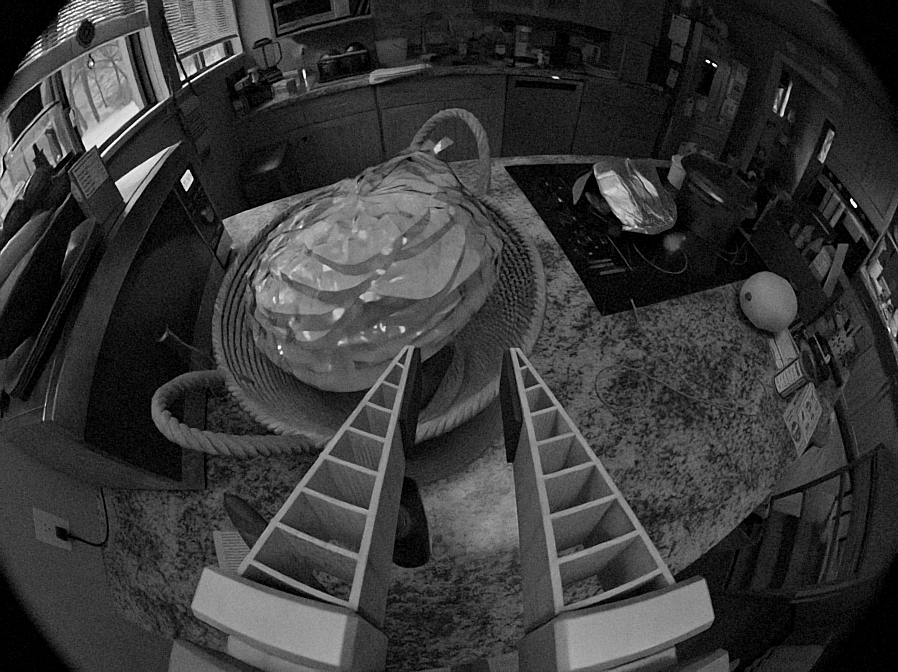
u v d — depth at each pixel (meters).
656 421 0.466
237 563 0.351
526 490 0.070
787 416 0.432
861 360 0.880
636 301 0.589
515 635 0.310
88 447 0.195
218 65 1.054
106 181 0.275
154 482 0.337
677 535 0.361
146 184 0.343
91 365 0.218
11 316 0.096
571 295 0.603
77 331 0.198
